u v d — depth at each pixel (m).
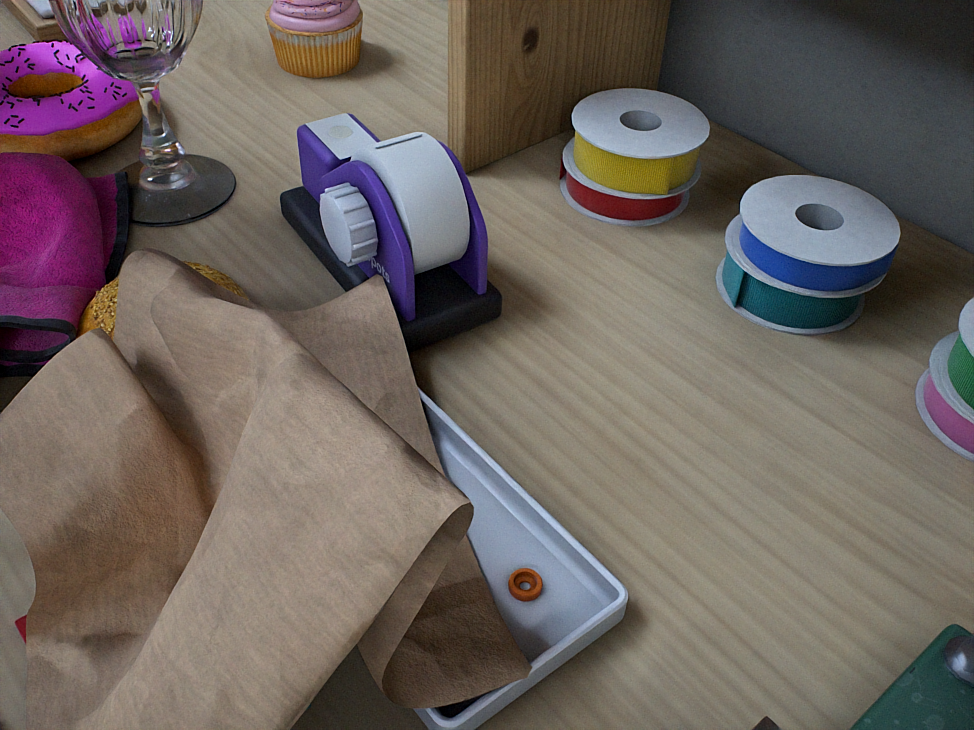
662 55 0.612
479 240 0.419
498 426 0.401
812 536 0.365
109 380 0.336
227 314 0.329
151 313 0.352
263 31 0.670
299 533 0.271
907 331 0.455
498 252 0.490
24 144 0.515
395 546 0.258
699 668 0.323
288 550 0.270
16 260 0.450
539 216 0.515
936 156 0.501
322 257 0.470
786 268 0.431
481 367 0.427
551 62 0.539
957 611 0.342
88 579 0.313
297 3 0.593
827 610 0.341
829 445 0.399
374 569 0.259
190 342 0.339
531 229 0.506
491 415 0.406
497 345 0.438
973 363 0.383
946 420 0.401
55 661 0.313
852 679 0.322
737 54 0.568
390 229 0.402
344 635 0.260
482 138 0.536
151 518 0.324
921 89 0.491
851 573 0.353
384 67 0.636
